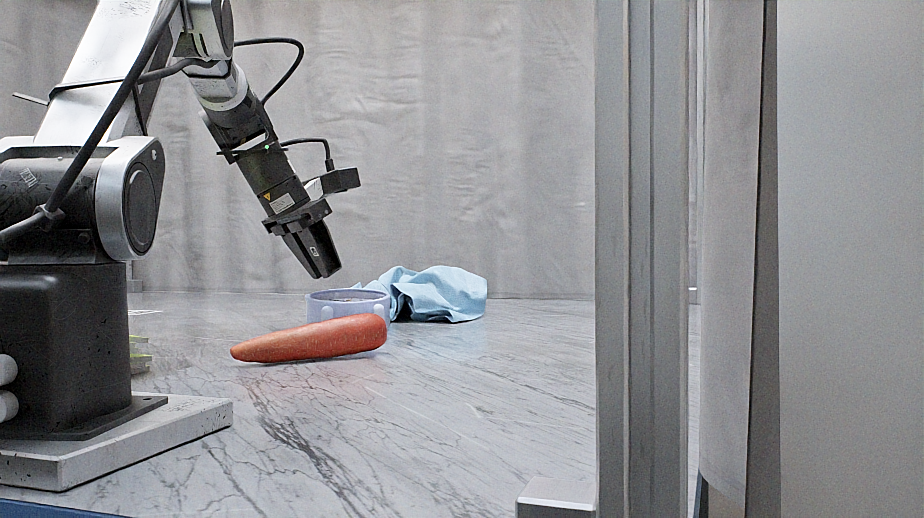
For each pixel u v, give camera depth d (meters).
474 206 1.426
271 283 1.600
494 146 1.423
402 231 1.500
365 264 1.509
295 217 0.915
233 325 1.027
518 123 1.382
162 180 0.482
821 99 1.537
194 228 1.638
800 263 1.562
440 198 1.465
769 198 0.251
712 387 0.358
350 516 0.326
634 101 0.257
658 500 0.253
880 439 1.526
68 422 0.396
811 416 1.567
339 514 0.329
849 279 1.533
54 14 1.555
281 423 0.489
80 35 1.610
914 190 1.488
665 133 0.247
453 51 1.436
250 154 0.891
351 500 0.346
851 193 1.526
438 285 1.097
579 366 0.686
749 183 0.315
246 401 0.555
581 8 1.354
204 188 1.621
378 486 0.365
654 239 0.250
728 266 0.338
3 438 0.390
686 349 0.267
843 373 1.543
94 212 0.412
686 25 0.252
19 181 0.412
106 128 0.414
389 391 0.585
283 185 0.906
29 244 0.412
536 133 1.384
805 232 1.557
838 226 1.536
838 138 1.530
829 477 1.560
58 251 0.414
